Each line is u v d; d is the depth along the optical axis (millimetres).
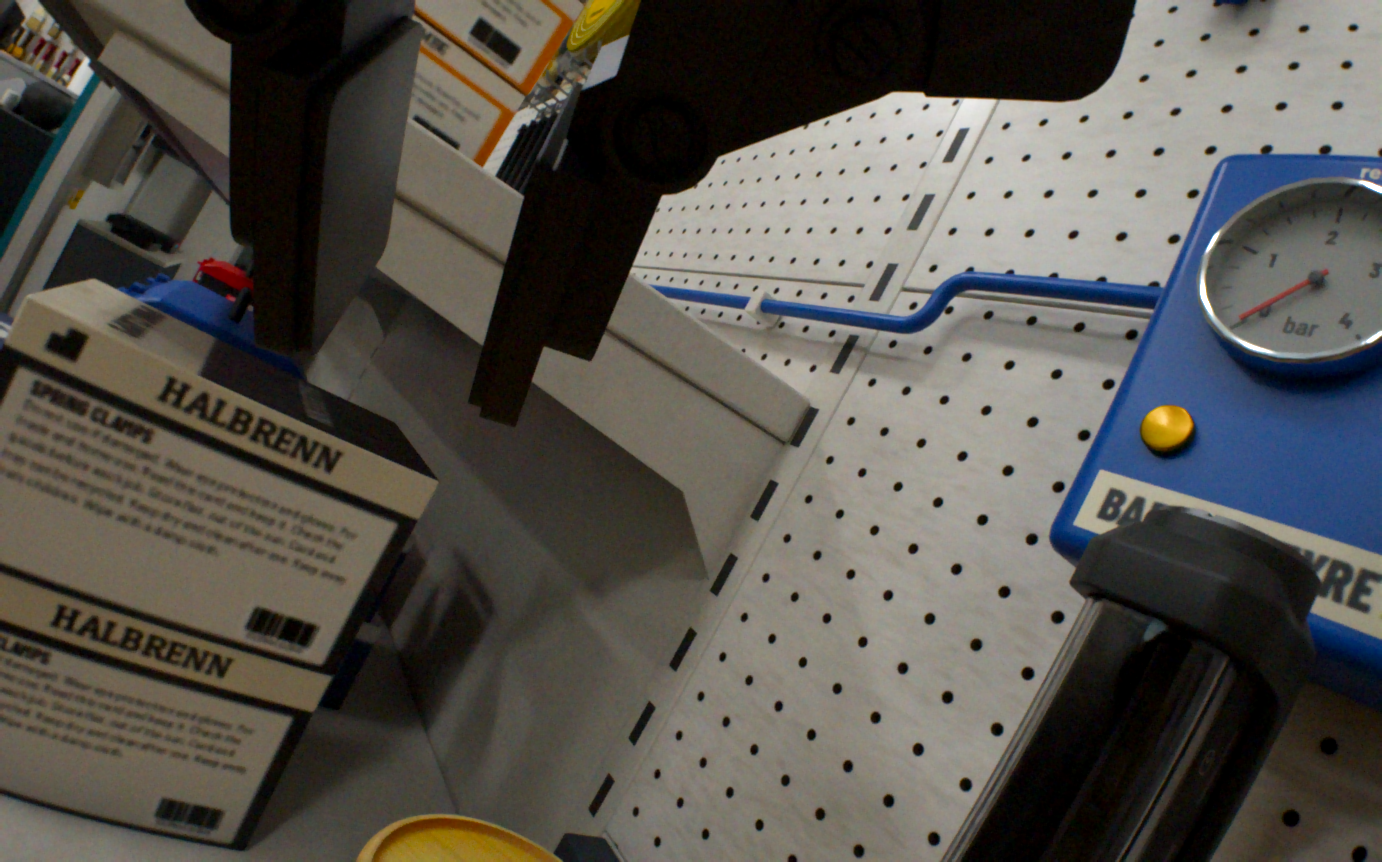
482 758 526
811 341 454
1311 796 185
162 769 335
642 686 432
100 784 321
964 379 354
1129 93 348
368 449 353
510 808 475
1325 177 190
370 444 368
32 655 295
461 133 357
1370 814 169
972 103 435
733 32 63
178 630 325
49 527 288
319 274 84
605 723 442
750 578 404
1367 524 160
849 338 427
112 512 300
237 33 64
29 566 286
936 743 285
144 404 298
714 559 424
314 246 80
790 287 495
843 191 498
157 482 307
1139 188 322
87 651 308
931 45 70
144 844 330
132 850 322
